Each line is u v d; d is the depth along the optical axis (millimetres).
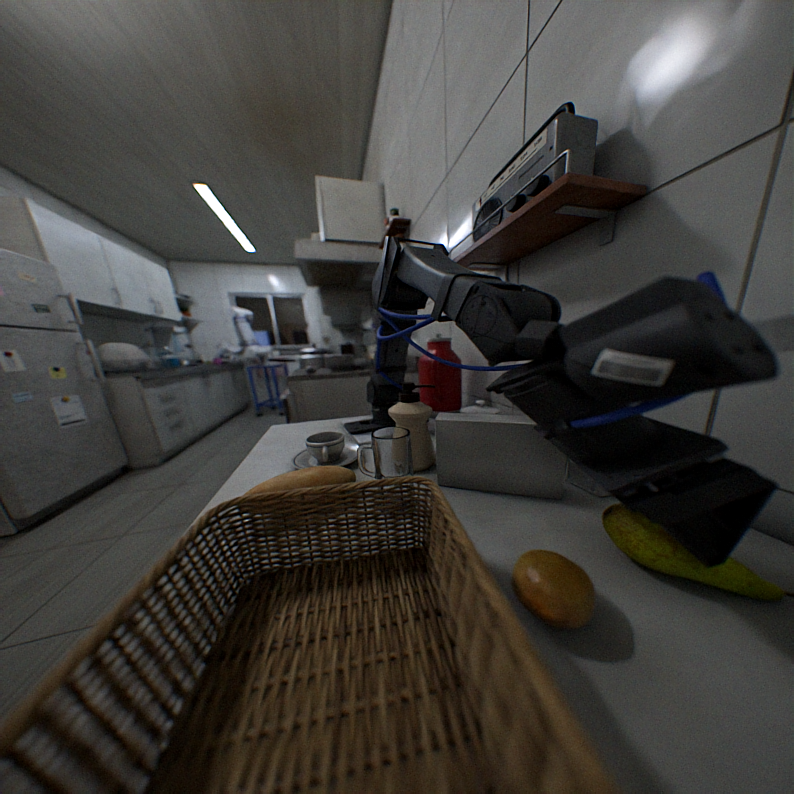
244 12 904
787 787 103
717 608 171
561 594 155
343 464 391
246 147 1490
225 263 3272
